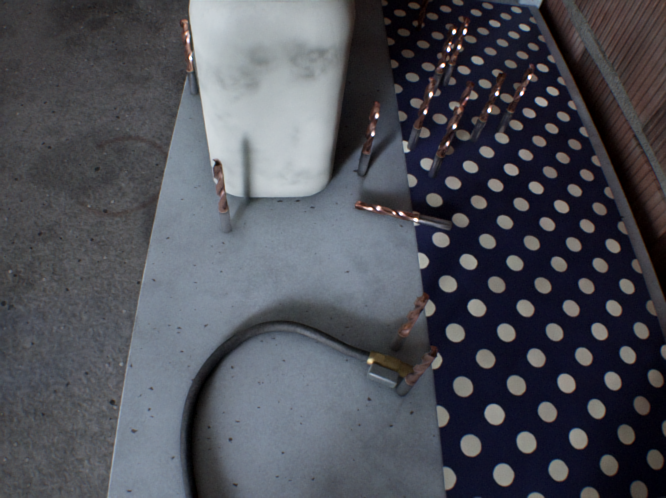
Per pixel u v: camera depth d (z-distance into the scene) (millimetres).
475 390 422
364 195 528
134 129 854
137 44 982
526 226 524
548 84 663
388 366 416
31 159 800
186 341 425
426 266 485
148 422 385
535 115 623
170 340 424
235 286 457
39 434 573
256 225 495
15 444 563
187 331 430
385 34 688
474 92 635
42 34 983
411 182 541
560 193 555
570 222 533
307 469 378
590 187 565
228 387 407
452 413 410
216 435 385
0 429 569
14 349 627
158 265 461
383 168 551
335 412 404
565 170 576
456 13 735
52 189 771
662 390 435
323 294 461
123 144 834
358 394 414
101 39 984
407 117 596
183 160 531
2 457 552
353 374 423
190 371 411
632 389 433
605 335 462
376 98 612
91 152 818
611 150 656
